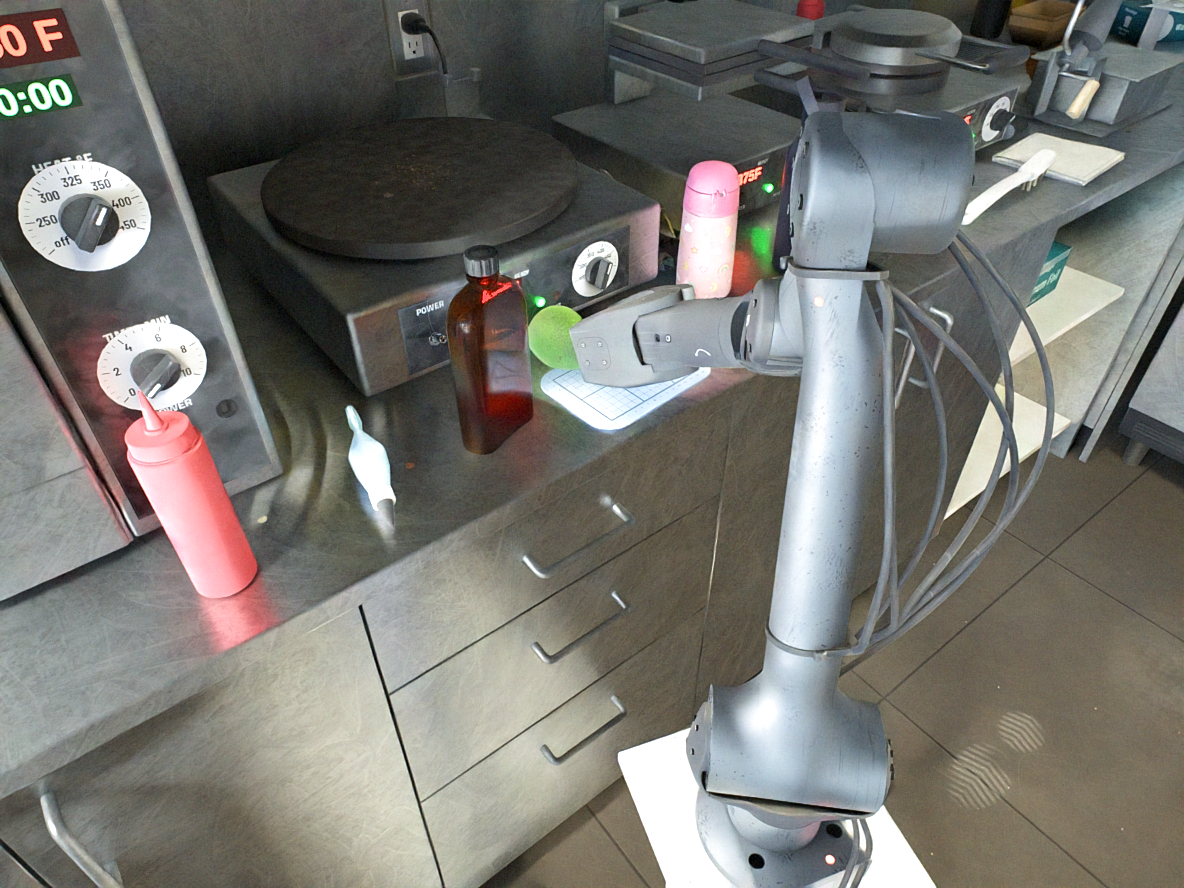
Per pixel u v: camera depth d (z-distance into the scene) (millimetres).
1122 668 1669
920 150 369
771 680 497
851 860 536
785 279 569
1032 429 2065
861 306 402
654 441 890
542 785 1218
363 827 971
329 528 768
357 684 828
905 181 370
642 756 631
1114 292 1849
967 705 1608
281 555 743
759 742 497
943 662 1683
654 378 805
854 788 492
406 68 1299
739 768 499
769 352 605
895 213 376
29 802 651
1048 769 1508
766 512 1215
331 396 926
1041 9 1989
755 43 1110
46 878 703
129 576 727
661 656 1246
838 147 372
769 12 1196
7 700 634
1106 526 1967
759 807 520
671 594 1160
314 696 796
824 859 546
